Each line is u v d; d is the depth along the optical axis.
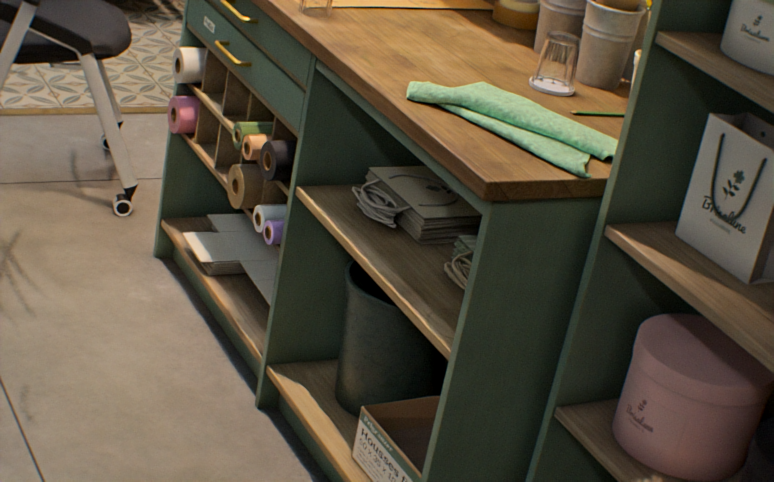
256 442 3.036
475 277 2.311
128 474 2.844
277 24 2.959
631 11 2.716
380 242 2.746
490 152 2.335
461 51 2.829
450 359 2.392
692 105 2.266
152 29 5.483
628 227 2.306
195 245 3.487
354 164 2.963
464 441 2.479
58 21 3.814
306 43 2.778
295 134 2.915
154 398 3.120
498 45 2.916
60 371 3.147
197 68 3.397
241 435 3.050
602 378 2.474
